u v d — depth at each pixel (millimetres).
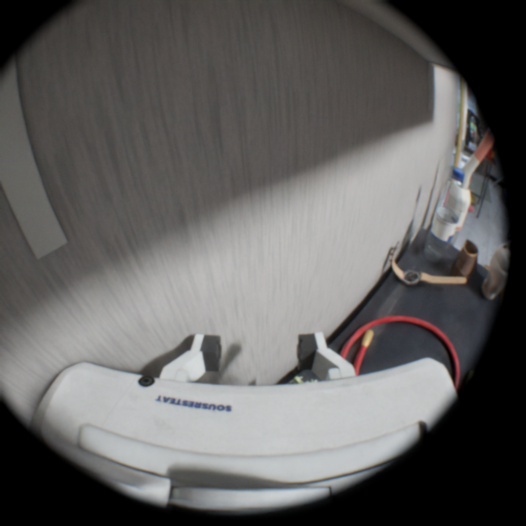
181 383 102
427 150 388
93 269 98
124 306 116
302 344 133
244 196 134
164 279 125
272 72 108
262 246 161
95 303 105
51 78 56
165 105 88
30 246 74
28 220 70
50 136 66
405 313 362
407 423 58
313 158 155
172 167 102
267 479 54
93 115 73
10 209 66
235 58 94
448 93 485
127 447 66
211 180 117
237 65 96
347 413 75
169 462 62
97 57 63
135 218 102
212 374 202
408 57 198
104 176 86
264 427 77
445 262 429
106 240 97
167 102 88
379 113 191
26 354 87
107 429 71
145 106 83
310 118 138
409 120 255
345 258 266
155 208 106
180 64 82
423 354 288
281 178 145
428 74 266
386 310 379
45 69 53
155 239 112
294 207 164
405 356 298
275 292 198
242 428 77
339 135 163
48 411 67
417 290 394
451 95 553
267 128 123
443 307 343
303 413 80
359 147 188
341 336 360
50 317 92
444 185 979
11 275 73
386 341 331
